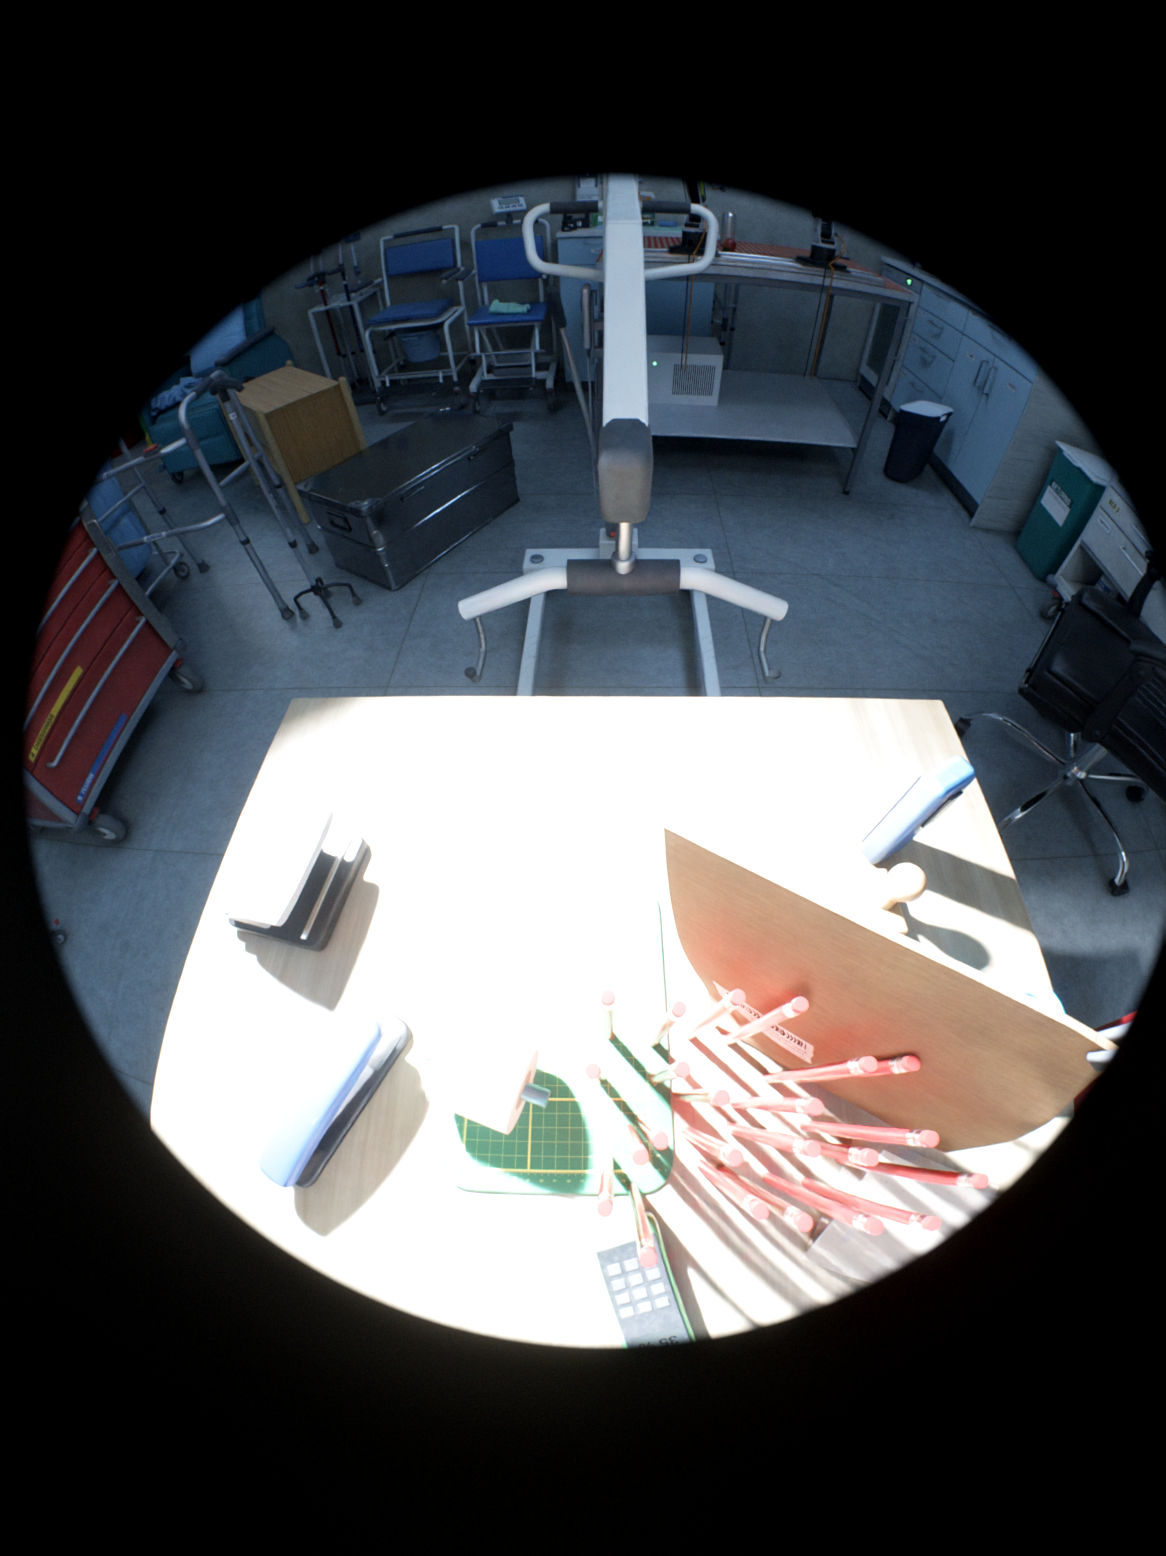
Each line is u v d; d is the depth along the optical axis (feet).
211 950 1.429
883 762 1.800
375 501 5.336
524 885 1.547
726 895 0.782
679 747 1.846
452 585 6.269
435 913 1.508
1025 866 4.076
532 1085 1.146
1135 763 3.053
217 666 5.560
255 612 6.095
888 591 6.168
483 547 6.728
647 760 1.815
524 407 9.550
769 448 8.429
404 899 1.532
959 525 7.142
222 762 4.782
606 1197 0.652
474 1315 0.937
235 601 6.247
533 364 8.727
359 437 7.051
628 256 1.805
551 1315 0.947
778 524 7.007
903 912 1.489
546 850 1.621
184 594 6.406
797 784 1.752
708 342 7.500
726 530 6.907
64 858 4.145
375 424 9.369
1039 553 6.302
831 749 1.834
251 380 7.011
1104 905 3.830
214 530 7.345
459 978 1.393
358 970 1.410
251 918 1.282
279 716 5.106
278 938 1.409
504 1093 1.062
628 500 1.800
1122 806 4.377
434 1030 1.323
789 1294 0.956
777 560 6.510
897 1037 0.737
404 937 1.467
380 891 1.547
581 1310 0.956
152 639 4.585
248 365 7.380
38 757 3.296
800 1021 0.934
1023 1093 0.620
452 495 6.278
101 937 3.738
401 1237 1.040
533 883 1.560
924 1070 0.758
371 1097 1.216
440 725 1.914
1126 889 3.734
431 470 5.774
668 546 6.688
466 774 1.788
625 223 1.835
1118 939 3.646
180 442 4.077
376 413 9.719
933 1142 0.664
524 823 1.677
